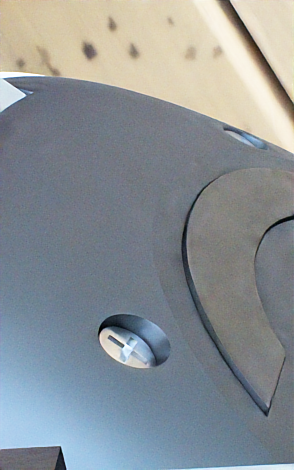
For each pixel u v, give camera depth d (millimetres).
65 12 180
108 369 81
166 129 114
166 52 175
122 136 108
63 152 101
